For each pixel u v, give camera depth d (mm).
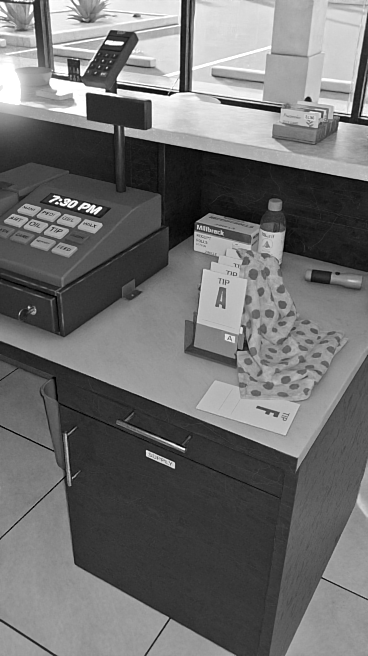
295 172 1527
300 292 1447
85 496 1448
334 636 1542
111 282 1344
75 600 1609
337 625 1567
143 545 1416
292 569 1235
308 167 1274
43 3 5071
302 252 1613
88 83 1565
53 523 1818
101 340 1254
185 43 4559
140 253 1414
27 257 1265
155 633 1538
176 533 1331
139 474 1306
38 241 1291
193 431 1072
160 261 1505
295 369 1171
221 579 1322
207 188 1673
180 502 1278
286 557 1140
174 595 1441
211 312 1190
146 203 1392
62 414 1352
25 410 2250
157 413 1099
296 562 1253
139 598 1526
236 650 1411
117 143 1377
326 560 1672
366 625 1569
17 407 2263
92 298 1299
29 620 1560
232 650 1419
